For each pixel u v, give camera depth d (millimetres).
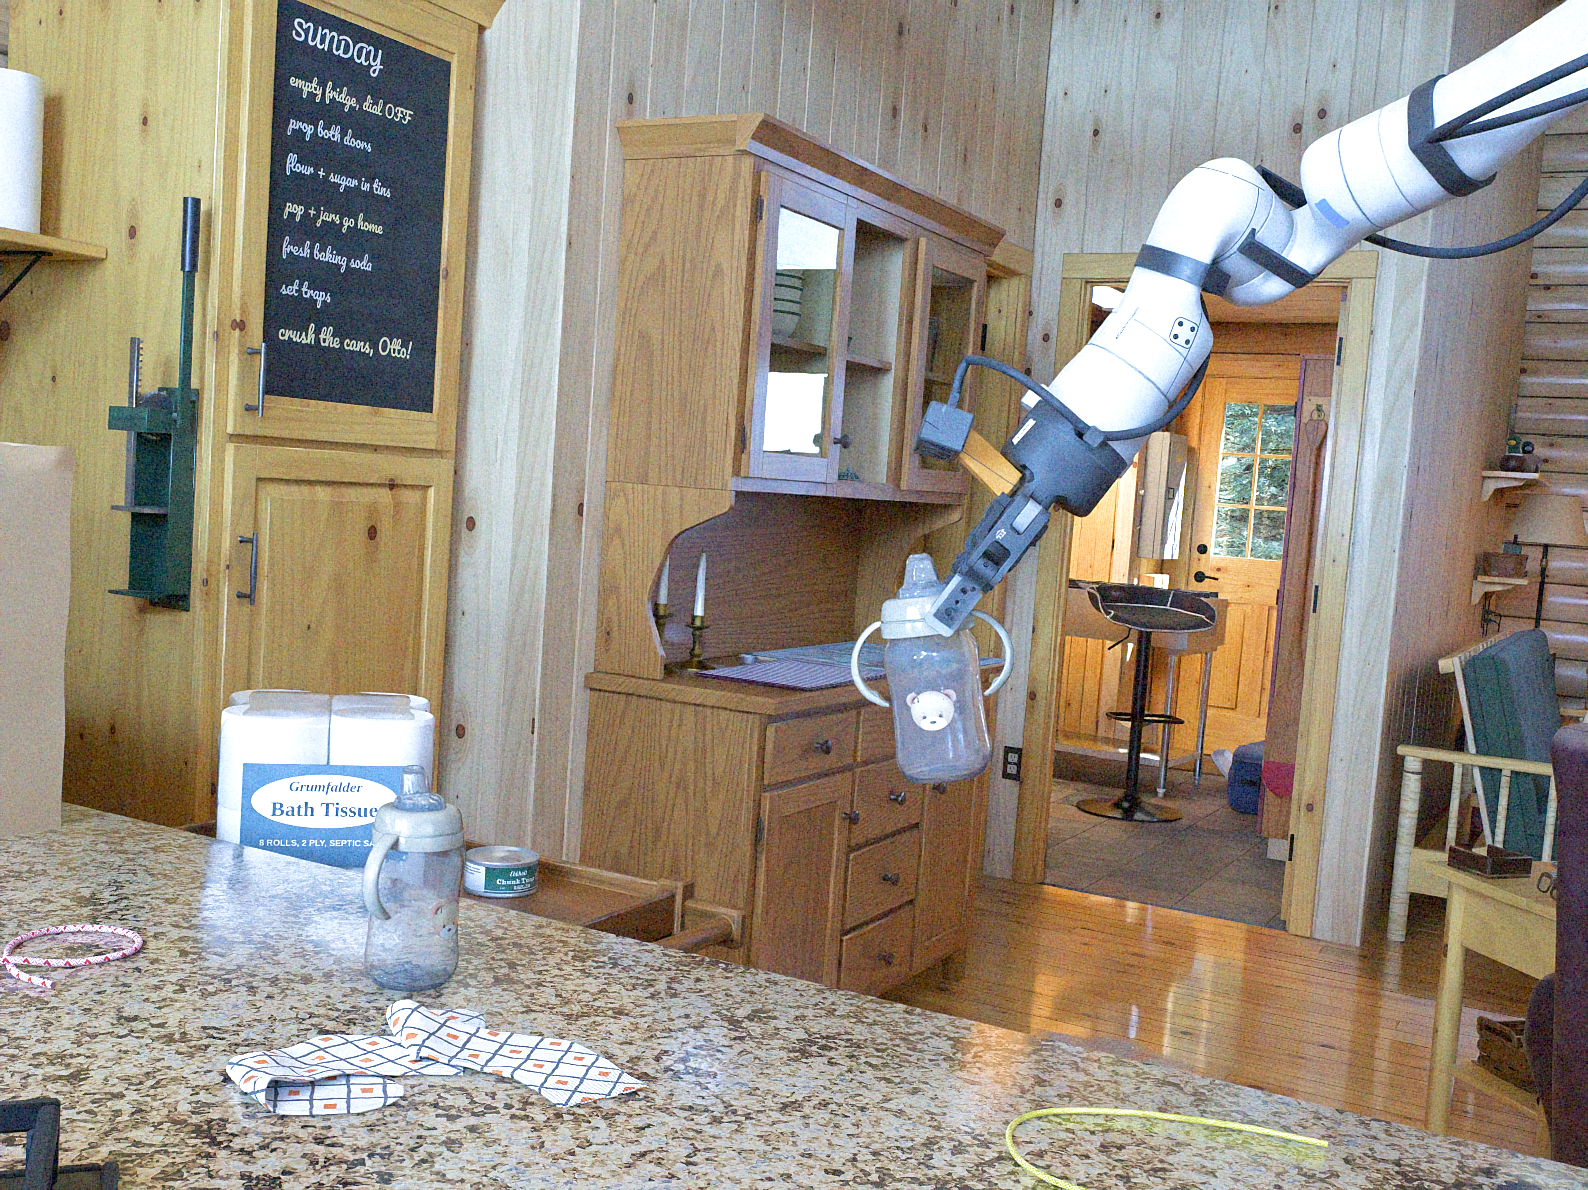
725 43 3540
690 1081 981
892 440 3801
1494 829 4893
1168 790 7388
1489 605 7305
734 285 3132
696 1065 1008
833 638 4260
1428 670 5712
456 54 3078
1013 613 5388
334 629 2948
